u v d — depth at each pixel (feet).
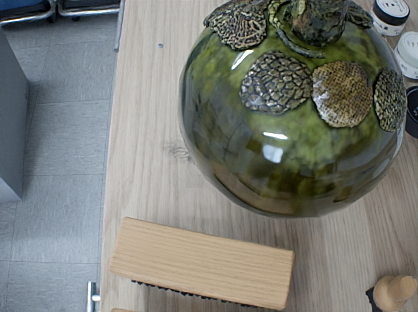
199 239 1.363
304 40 1.055
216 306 1.406
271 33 1.099
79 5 5.366
